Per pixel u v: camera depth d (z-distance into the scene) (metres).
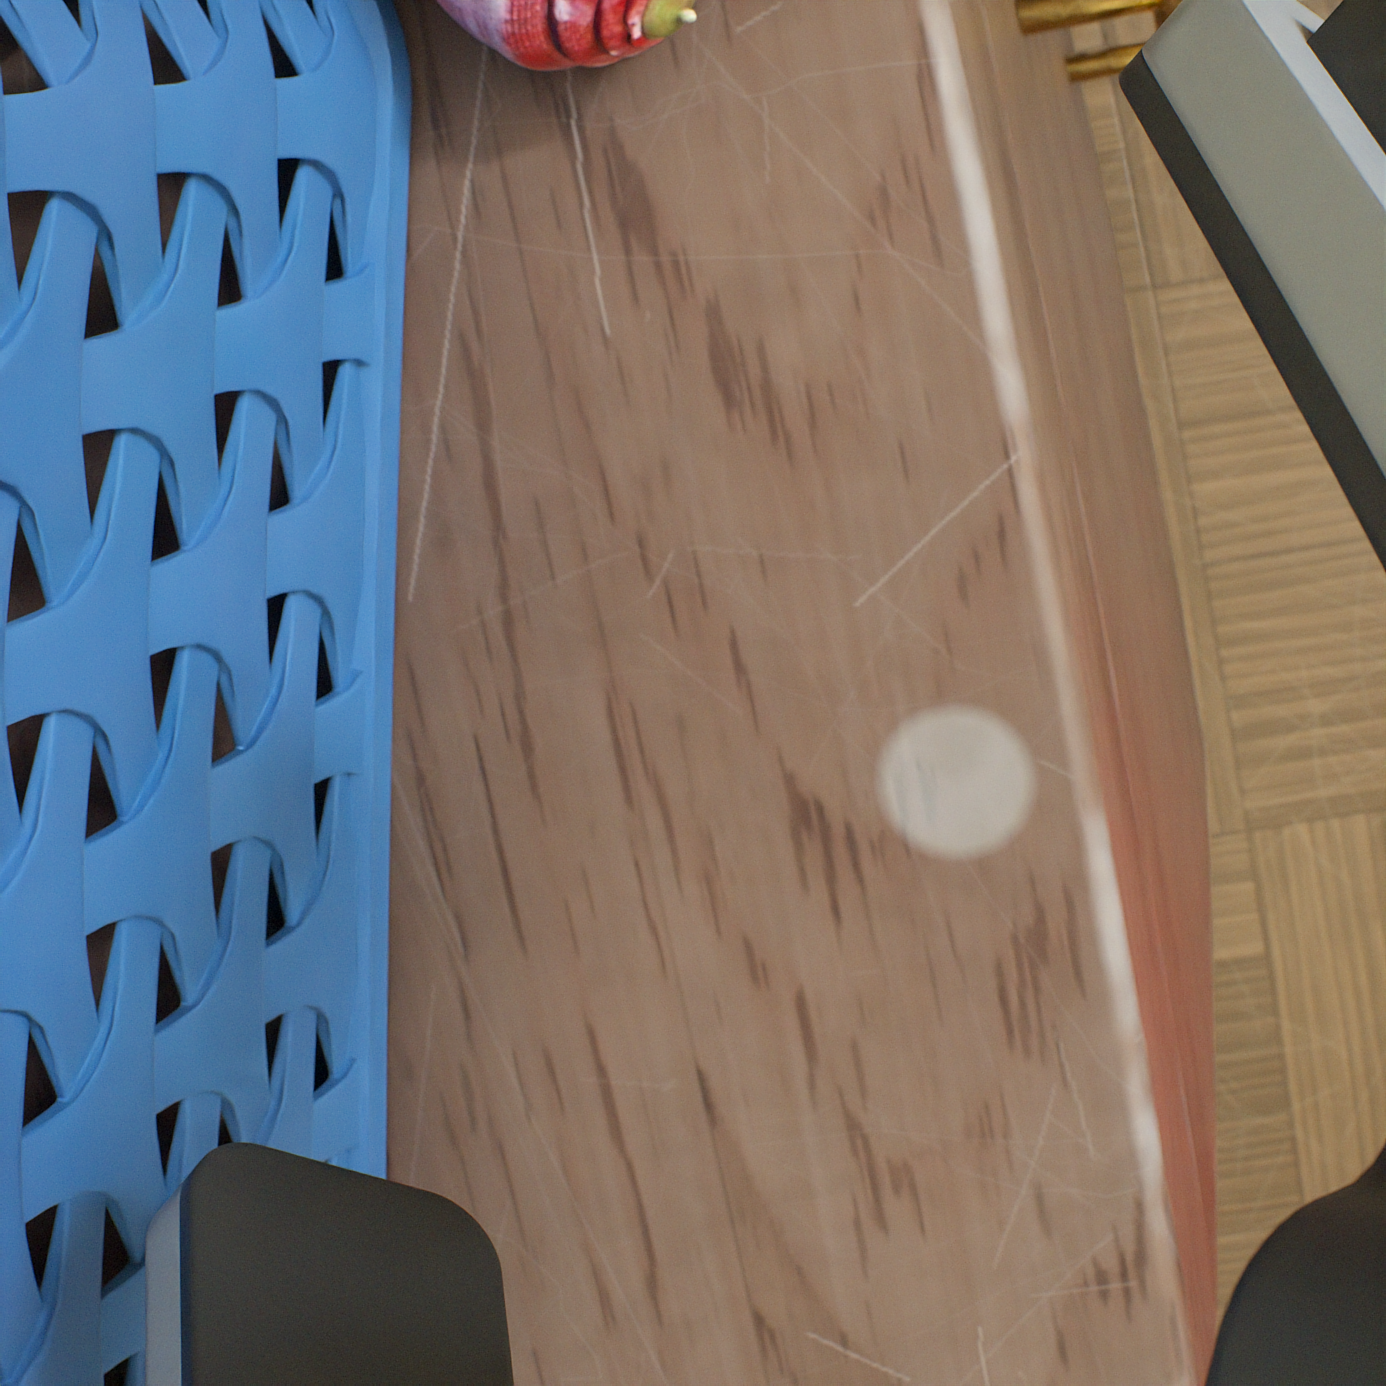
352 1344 0.138
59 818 0.164
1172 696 0.705
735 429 0.214
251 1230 0.140
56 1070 0.168
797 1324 0.231
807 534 0.214
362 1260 0.143
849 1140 0.226
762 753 0.220
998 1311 0.227
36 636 0.159
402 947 0.231
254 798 0.197
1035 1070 0.221
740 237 0.210
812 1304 0.231
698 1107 0.228
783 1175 0.228
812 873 0.221
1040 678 0.213
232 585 0.188
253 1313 0.135
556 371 0.216
